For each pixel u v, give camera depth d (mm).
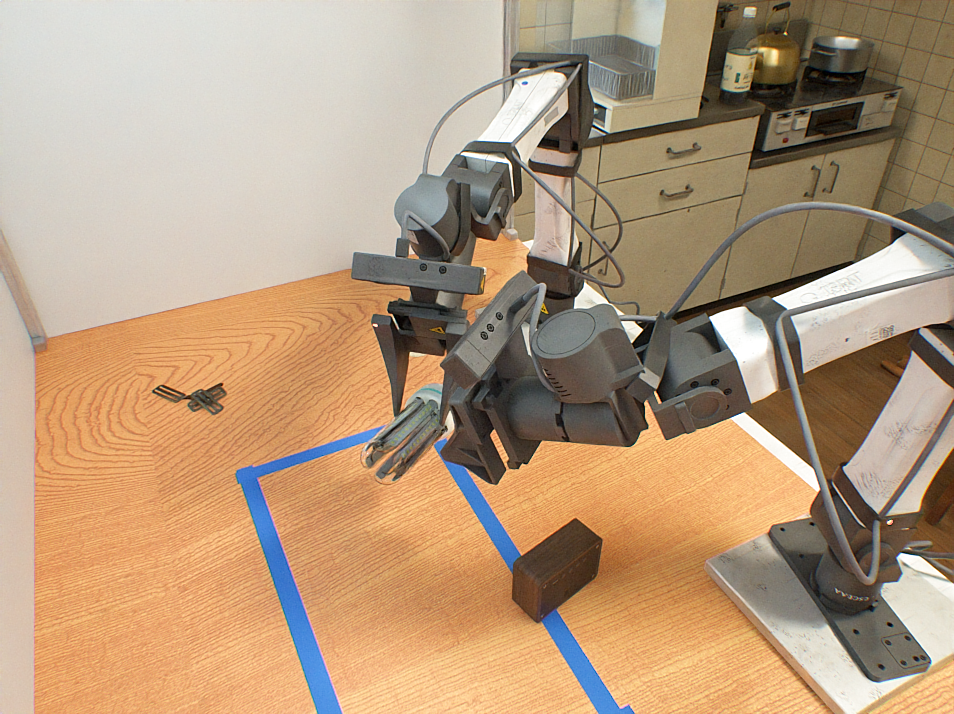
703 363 560
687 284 2622
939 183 2616
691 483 967
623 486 963
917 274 534
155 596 827
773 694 730
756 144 2459
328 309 1323
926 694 730
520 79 898
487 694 731
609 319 548
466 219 743
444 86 1333
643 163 2231
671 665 756
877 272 550
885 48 2668
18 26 1006
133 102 1119
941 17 2463
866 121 2577
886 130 2656
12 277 1160
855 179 2722
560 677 746
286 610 811
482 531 902
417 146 1372
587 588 833
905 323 555
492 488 961
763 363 555
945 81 2505
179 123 1164
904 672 720
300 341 1240
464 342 570
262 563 864
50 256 1183
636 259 2440
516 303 600
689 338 589
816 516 751
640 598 822
